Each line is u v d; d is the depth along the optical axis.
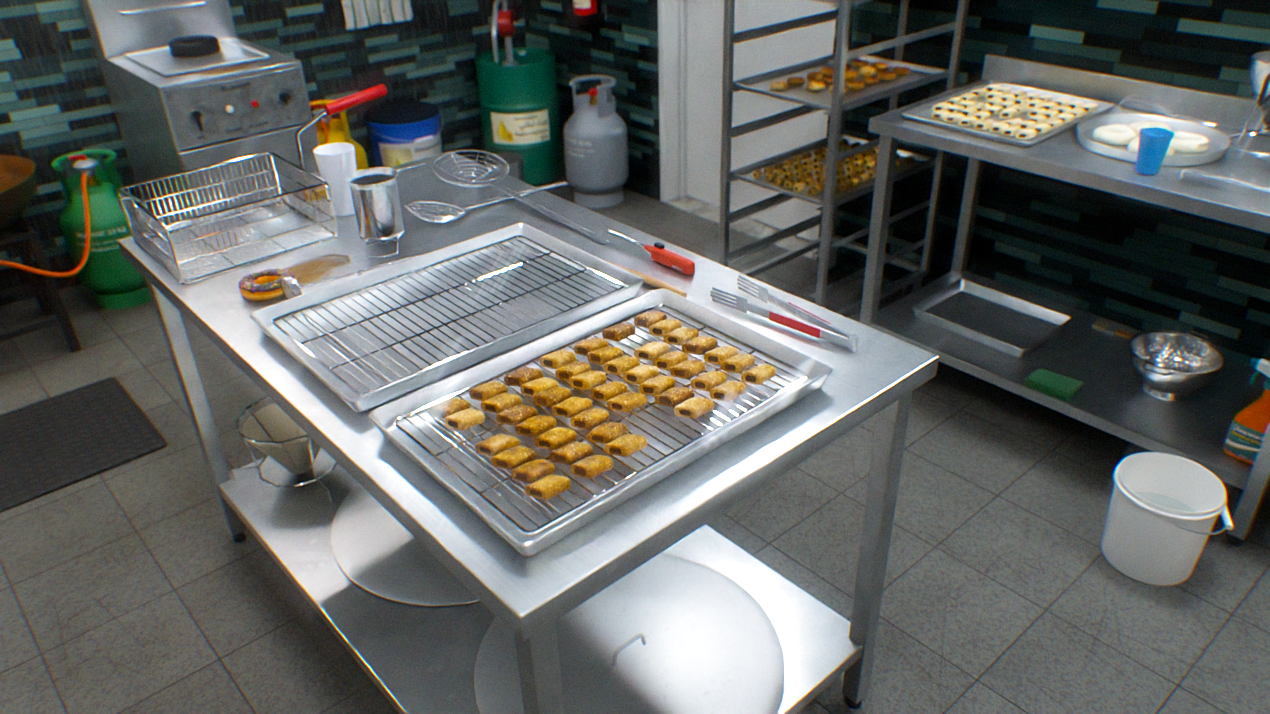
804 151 3.367
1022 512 2.508
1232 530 2.362
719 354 1.487
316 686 2.062
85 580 2.365
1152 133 2.252
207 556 2.431
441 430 1.393
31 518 2.580
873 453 1.654
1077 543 2.399
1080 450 2.738
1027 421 2.870
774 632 1.894
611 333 1.565
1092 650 2.099
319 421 1.423
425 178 2.349
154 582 2.353
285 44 4.069
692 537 2.156
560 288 1.751
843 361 1.540
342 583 2.053
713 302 1.732
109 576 2.376
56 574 2.386
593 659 1.831
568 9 4.530
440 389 1.447
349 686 2.060
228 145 3.327
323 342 1.632
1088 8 2.748
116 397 3.087
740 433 1.366
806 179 3.097
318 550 2.147
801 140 3.902
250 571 2.380
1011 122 2.577
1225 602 2.214
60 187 3.693
